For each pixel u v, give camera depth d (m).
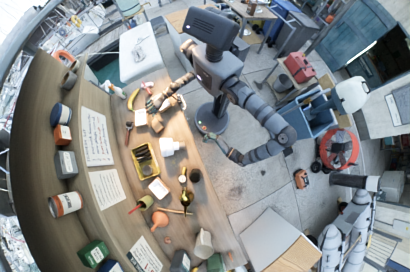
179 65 1.826
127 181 0.714
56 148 0.273
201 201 0.700
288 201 1.459
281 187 1.507
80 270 0.122
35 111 0.184
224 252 0.629
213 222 0.675
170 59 1.854
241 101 0.440
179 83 0.709
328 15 1.139
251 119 1.664
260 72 1.795
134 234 0.507
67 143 0.294
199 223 0.674
